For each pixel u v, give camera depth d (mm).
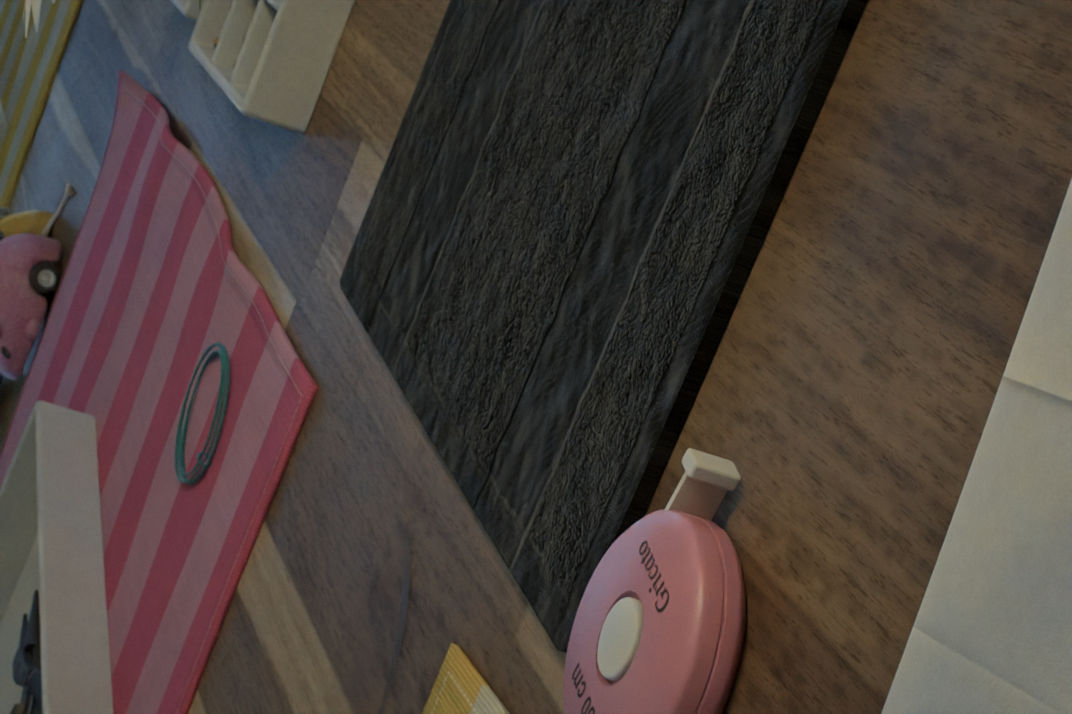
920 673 385
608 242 543
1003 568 372
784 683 424
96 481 952
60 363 1095
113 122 1127
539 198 591
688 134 520
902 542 402
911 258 427
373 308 685
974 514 384
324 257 760
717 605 437
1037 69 406
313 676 654
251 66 855
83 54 1294
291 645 679
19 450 993
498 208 615
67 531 913
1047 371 377
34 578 994
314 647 660
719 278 486
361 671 621
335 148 785
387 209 700
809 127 476
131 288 999
